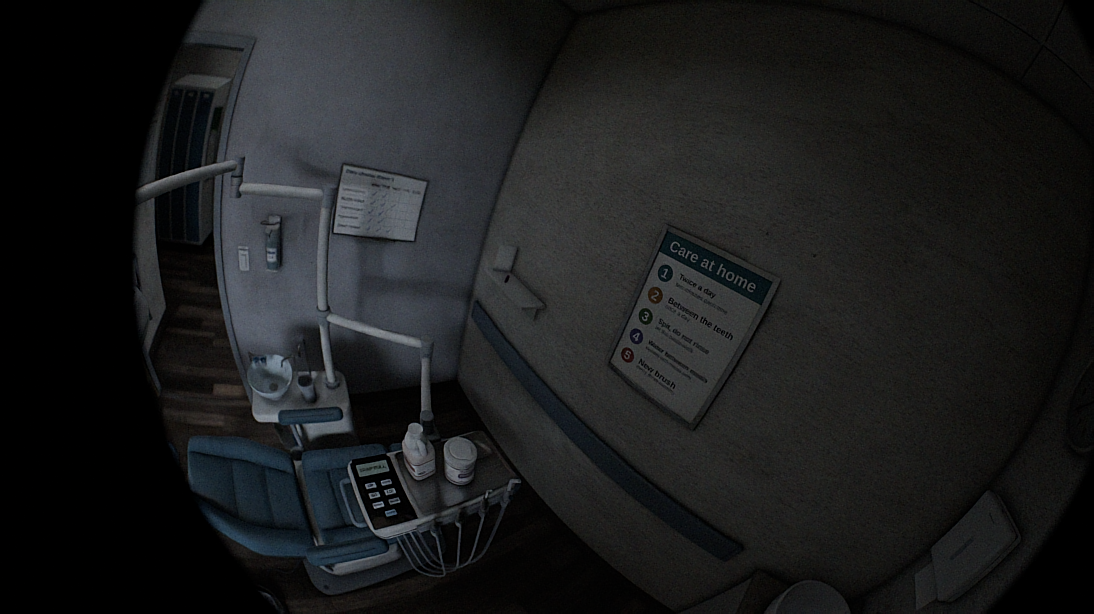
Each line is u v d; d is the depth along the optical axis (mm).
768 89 888
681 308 1024
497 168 1703
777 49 863
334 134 860
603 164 1288
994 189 434
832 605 396
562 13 1468
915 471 494
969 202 499
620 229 1208
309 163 802
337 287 1124
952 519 320
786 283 838
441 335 1835
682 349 1009
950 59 473
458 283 1810
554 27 1489
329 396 773
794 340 809
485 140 1555
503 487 735
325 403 729
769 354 848
